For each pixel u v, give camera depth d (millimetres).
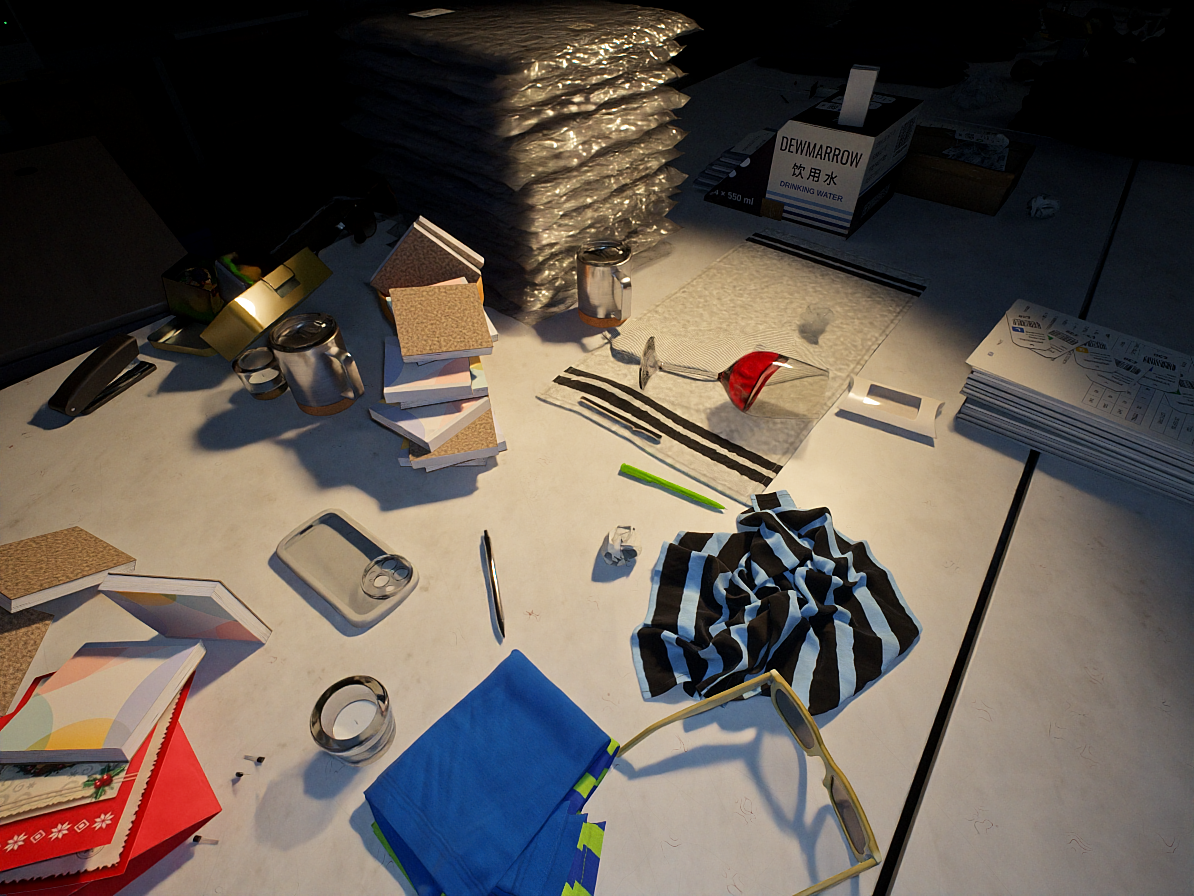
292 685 568
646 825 485
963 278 1090
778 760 519
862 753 522
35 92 2529
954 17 2113
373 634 605
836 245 1183
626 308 928
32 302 1396
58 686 493
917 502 721
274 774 514
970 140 1264
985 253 1156
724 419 821
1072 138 1535
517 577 651
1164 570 651
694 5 7773
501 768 500
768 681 518
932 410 807
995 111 1765
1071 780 506
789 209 1228
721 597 606
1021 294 1050
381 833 475
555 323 997
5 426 827
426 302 756
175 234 2892
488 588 641
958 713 546
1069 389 749
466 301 771
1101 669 574
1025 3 2018
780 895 452
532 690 538
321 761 521
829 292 1052
